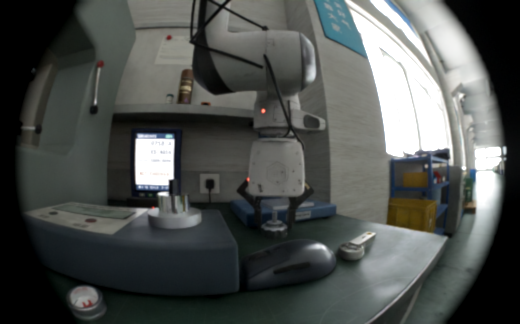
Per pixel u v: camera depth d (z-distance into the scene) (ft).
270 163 0.980
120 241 0.348
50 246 0.225
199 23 0.566
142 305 0.318
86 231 0.325
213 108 2.040
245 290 0.494
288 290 0.490
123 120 2.072
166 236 0.445
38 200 0.419
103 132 1.343
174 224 0.528
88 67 0.899
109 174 1.879
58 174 0.659
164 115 2.096
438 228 4.019
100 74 1.058
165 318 0.296
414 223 2.351
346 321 0.294
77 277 0.256
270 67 0.627
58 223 0.287
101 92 1.165
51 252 0.222
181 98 2.063
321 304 0.392
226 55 0.620
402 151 5.182
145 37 2.150
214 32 0.597
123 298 0.314
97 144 1.241
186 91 2.090
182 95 2.067
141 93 2.162
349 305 0.359
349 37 2.676
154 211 0.589
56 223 0.279
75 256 0.270
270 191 0.989
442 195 4.267
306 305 0.398
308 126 0.944
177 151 1.737
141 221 0.551
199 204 2.205
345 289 0.447
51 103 0.735
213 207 2.046
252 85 0.740
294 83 0.714
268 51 0.612
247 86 0.748
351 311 0.329
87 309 0.166
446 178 4.147
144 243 0.373
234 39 0.618
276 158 0.977
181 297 0.411
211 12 0.532
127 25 1.205
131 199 1.500
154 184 1.669
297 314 0.361
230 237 0.493
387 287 0.387
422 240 0.642
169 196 0.571
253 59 0.631
